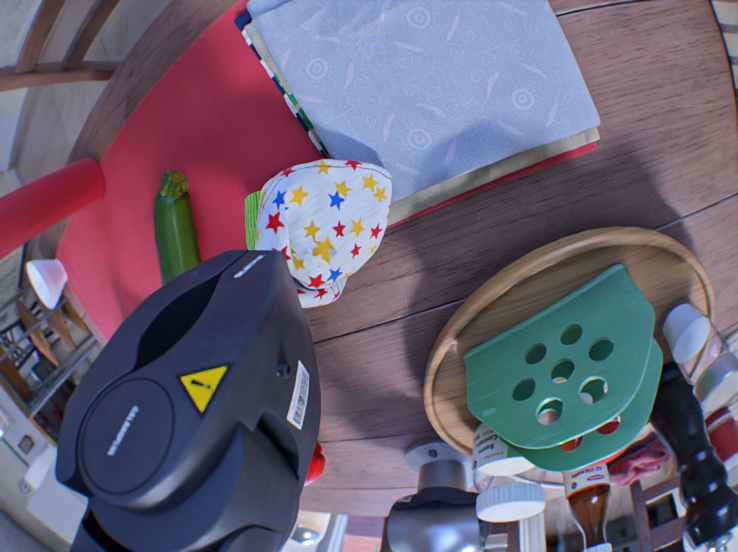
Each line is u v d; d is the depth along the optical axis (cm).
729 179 13.1
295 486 10.4
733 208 14.0
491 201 20.0
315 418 13.6
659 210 16.8
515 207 19.8
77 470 5.1
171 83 18.9
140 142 22.1
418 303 25.4
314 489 53.4
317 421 13.9
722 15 6.1
